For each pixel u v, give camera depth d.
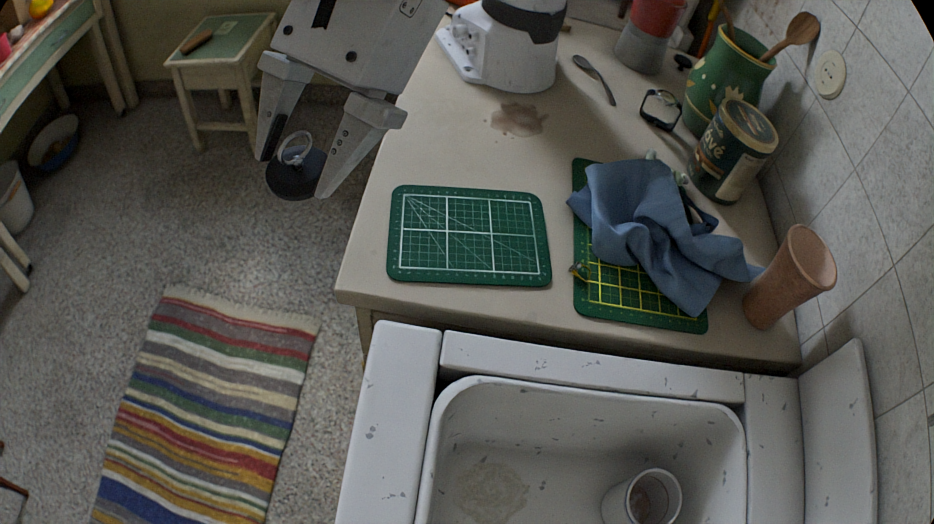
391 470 0.412
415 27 0.244
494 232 0.557
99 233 1.448
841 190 0.472
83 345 1.224
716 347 0.515
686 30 0.893
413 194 0.573
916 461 0.264
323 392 1.289
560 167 0.630
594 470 0.604
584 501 0.580
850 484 0.343
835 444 0.392
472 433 0.591
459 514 0.559
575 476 0.598
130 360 1.236
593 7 0.957
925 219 0.307
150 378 1.216
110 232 1.456
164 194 1.570
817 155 0.528
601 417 0.509
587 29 0.858
